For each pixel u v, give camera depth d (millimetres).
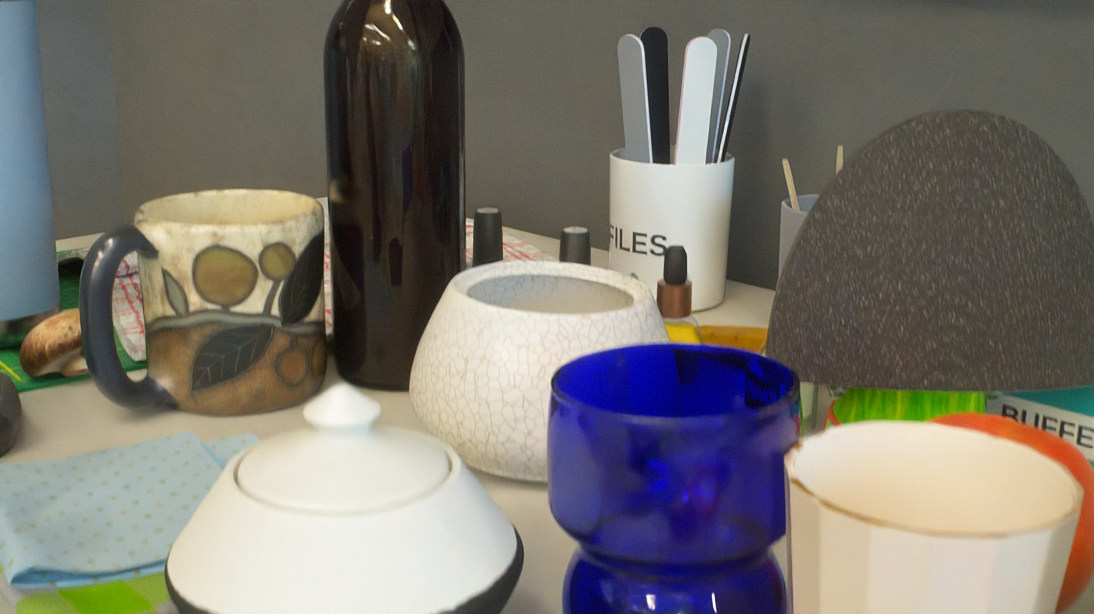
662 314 707
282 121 1362
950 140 531
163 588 488
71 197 1598
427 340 604
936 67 829
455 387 578
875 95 864
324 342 704
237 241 643
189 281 648
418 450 437
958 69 819
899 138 534
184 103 1496
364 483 412
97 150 1610
